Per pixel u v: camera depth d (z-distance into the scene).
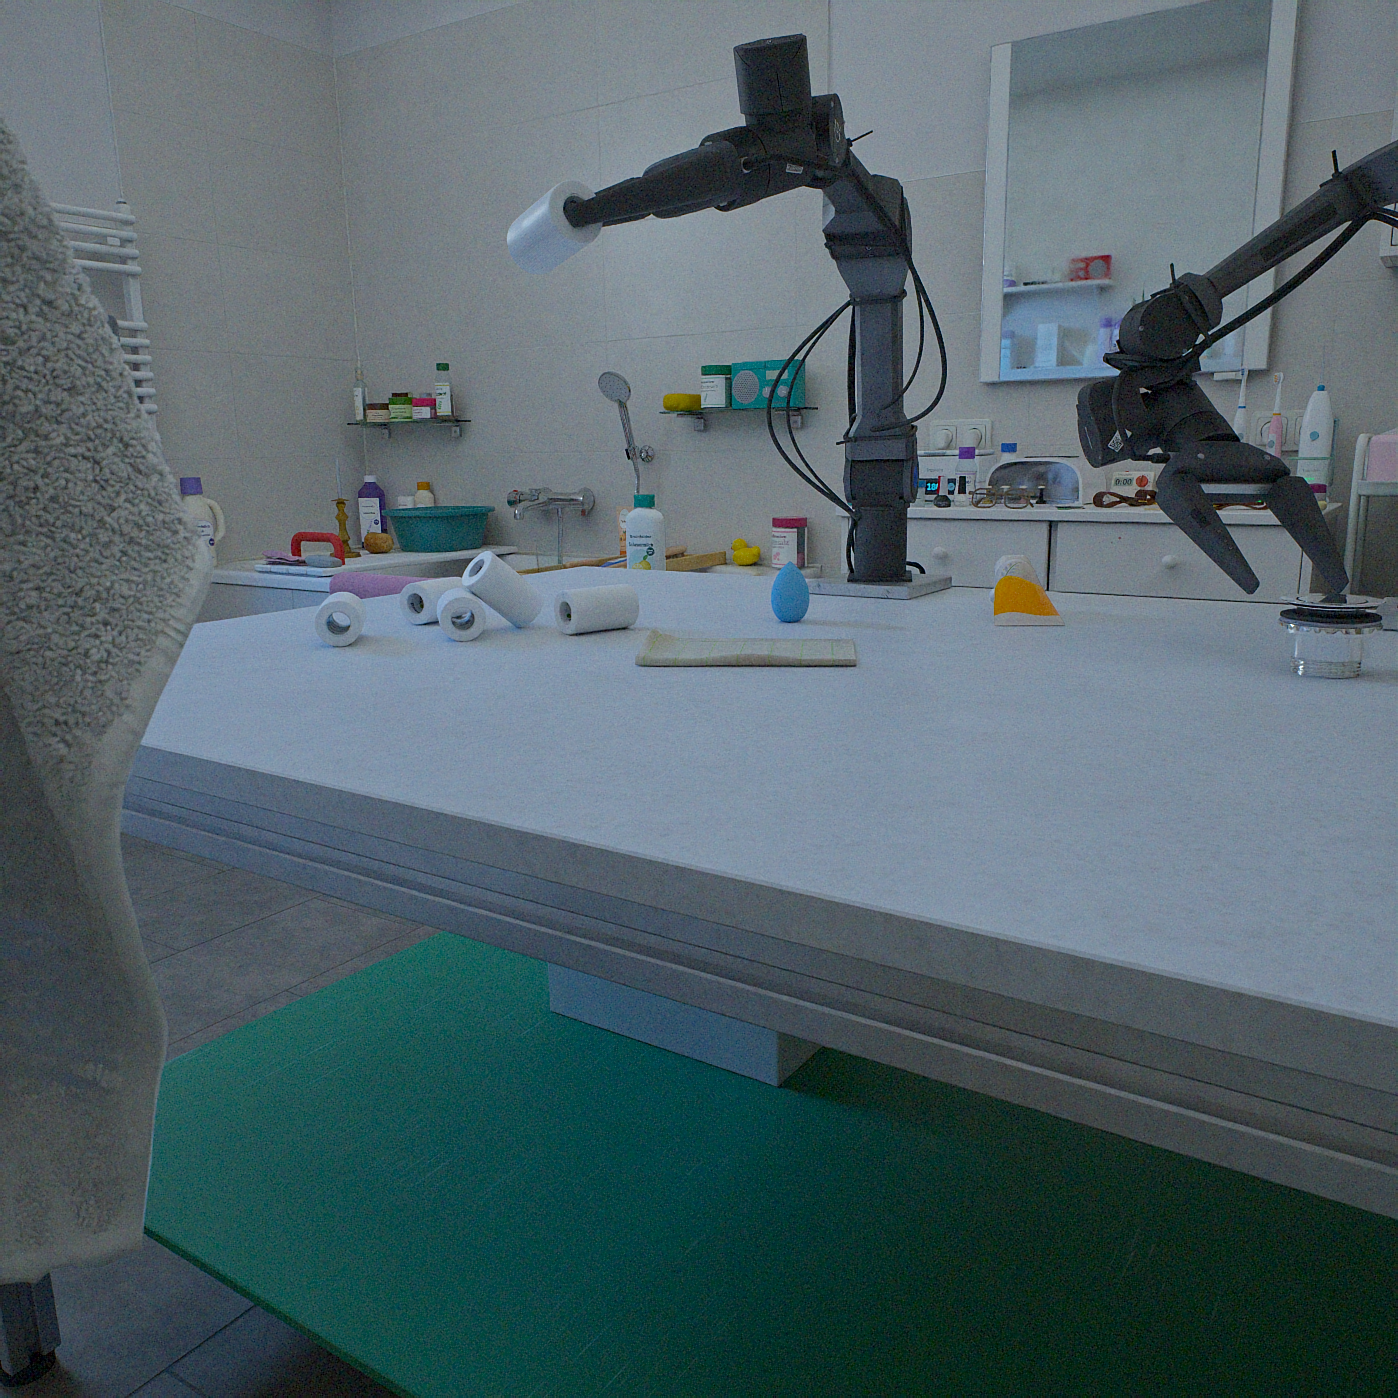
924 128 2.635
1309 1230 0.978
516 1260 0.959
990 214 2.554
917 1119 1.148
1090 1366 0.839
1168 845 0.526
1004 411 2.651
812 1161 1.084
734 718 0.784
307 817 0.663
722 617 1.242
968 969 0.445
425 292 3.548
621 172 3.084
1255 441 2.374
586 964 0.574
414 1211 1.023
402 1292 0.925
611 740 0.731
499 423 3.488
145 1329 1.212
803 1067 1.247
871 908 0.464
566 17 3.084
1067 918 0.448
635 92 3.014
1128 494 2.437
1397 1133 0.380
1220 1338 0.863
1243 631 1.093
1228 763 0.655
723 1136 1.126
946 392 2.717
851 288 1.314
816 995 0.510
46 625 0.298
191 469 3.316
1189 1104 0.422
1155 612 1.221
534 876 0.569
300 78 3.475
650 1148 1.109
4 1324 1.115
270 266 3.458
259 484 3.507
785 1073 1.220
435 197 3.453
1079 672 0.917
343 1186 1.060
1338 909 0.452
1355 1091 0.384
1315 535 0.957
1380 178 0.994
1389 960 0.407
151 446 0.316
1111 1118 0.435
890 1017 0.490
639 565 2.417
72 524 0.299
